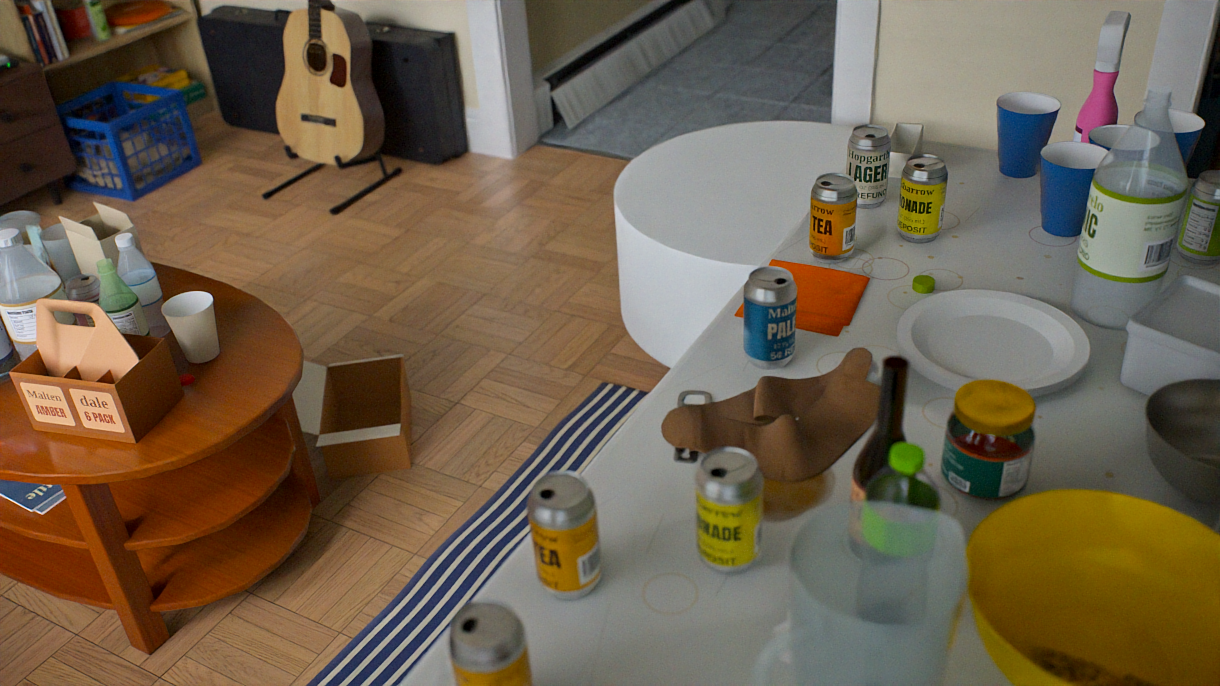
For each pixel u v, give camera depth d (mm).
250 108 4131
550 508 1015
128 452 1788
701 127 3971
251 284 3187
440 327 2926
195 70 4347
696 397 1350
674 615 1056
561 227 3373
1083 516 1038
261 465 2067
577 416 2543
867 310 1494
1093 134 1667
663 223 2486
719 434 1276
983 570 1013
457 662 891
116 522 1884
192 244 3427
